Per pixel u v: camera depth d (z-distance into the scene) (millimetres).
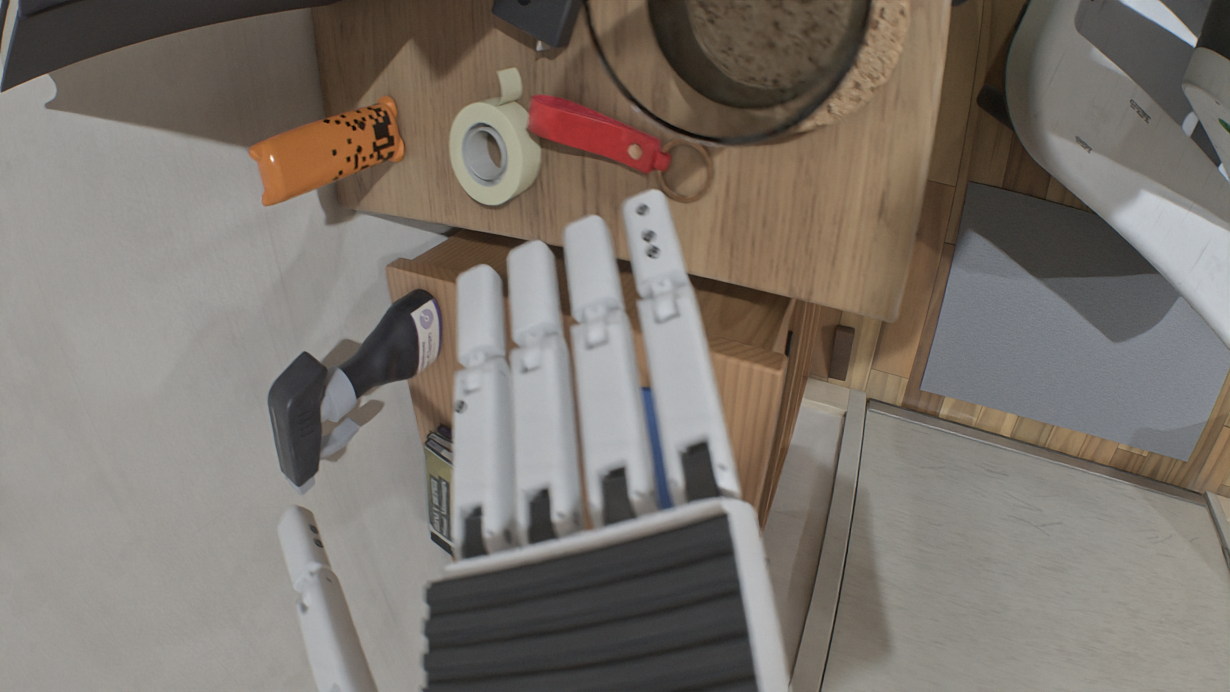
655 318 140
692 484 117
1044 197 807
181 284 304
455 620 109
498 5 256
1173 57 453
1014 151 807
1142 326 771
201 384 331
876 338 1098
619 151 271
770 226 257
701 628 90
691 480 117
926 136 204
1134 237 485
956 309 979
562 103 279
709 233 275
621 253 305
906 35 190
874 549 827
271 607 414
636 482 121
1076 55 447
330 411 355
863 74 187
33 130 188
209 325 330
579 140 271
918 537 837
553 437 135
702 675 86
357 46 332
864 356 1128
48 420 225
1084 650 598
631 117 267
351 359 378
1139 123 431
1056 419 942
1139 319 771
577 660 96
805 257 255
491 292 168
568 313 371
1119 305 787
